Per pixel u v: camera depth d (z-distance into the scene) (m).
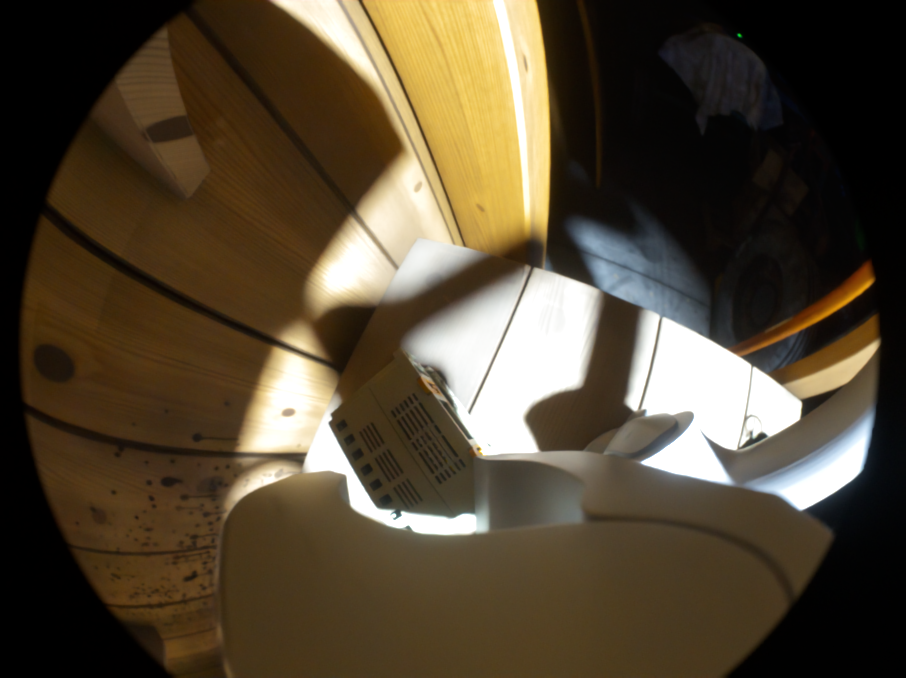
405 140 0.266
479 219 0.418
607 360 0.238
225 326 0.175
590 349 0.245
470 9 0.092
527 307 0.275
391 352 0.300
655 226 1.109
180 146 0.054
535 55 0.164
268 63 0.086
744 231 0.712
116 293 0.073
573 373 0.244
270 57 0.082
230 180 0.128
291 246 0.208
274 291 0.211
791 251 0.288
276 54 0.084
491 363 0.279
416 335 0.298
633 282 1.070
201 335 0.155
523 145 0.244
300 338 0.260
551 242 1.238
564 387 0.242
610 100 1.543
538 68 0.185
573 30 0.584
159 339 0.118
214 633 0.123
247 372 0.210
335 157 0.201
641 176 1.219
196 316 0.146
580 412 0.231
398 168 0.281
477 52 0.142
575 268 1.166
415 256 0.332
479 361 0.272
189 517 0.150
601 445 0.205
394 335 0.305
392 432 0.179
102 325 0.066
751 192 0.575
